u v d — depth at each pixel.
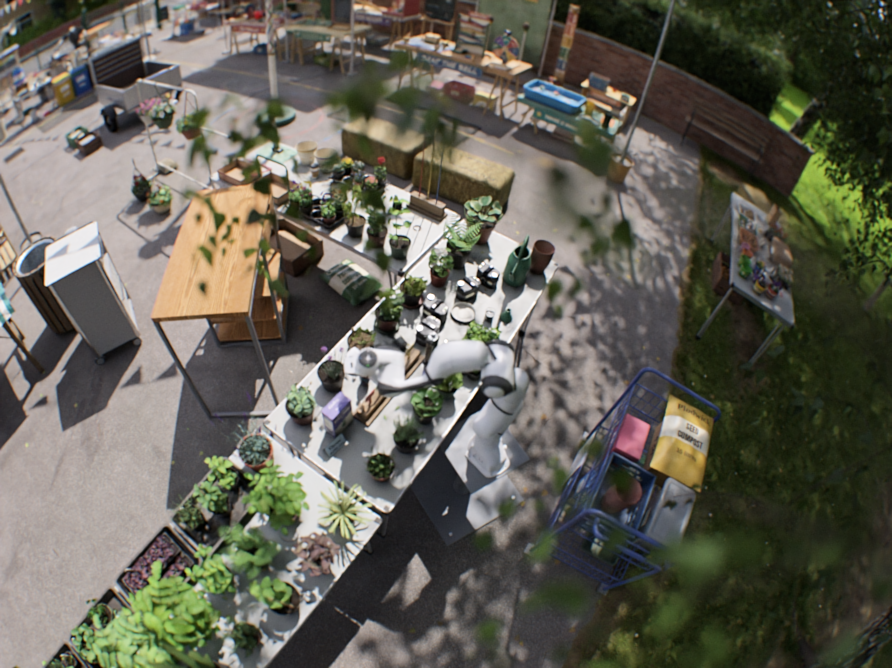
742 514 2.406
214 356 2.916
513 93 6.268
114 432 2.468
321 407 1.986
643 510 1.694
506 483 2.529
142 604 1.036
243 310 1.926
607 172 0.297
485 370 1.516
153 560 1.418
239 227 2.277
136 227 3.719
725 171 5.736
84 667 1.068
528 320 3.101
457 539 2.304
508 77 4.921
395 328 2.291
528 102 5.023
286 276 3.425
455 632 1.986
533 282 2.586
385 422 1.968
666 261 3.986
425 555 2.248
